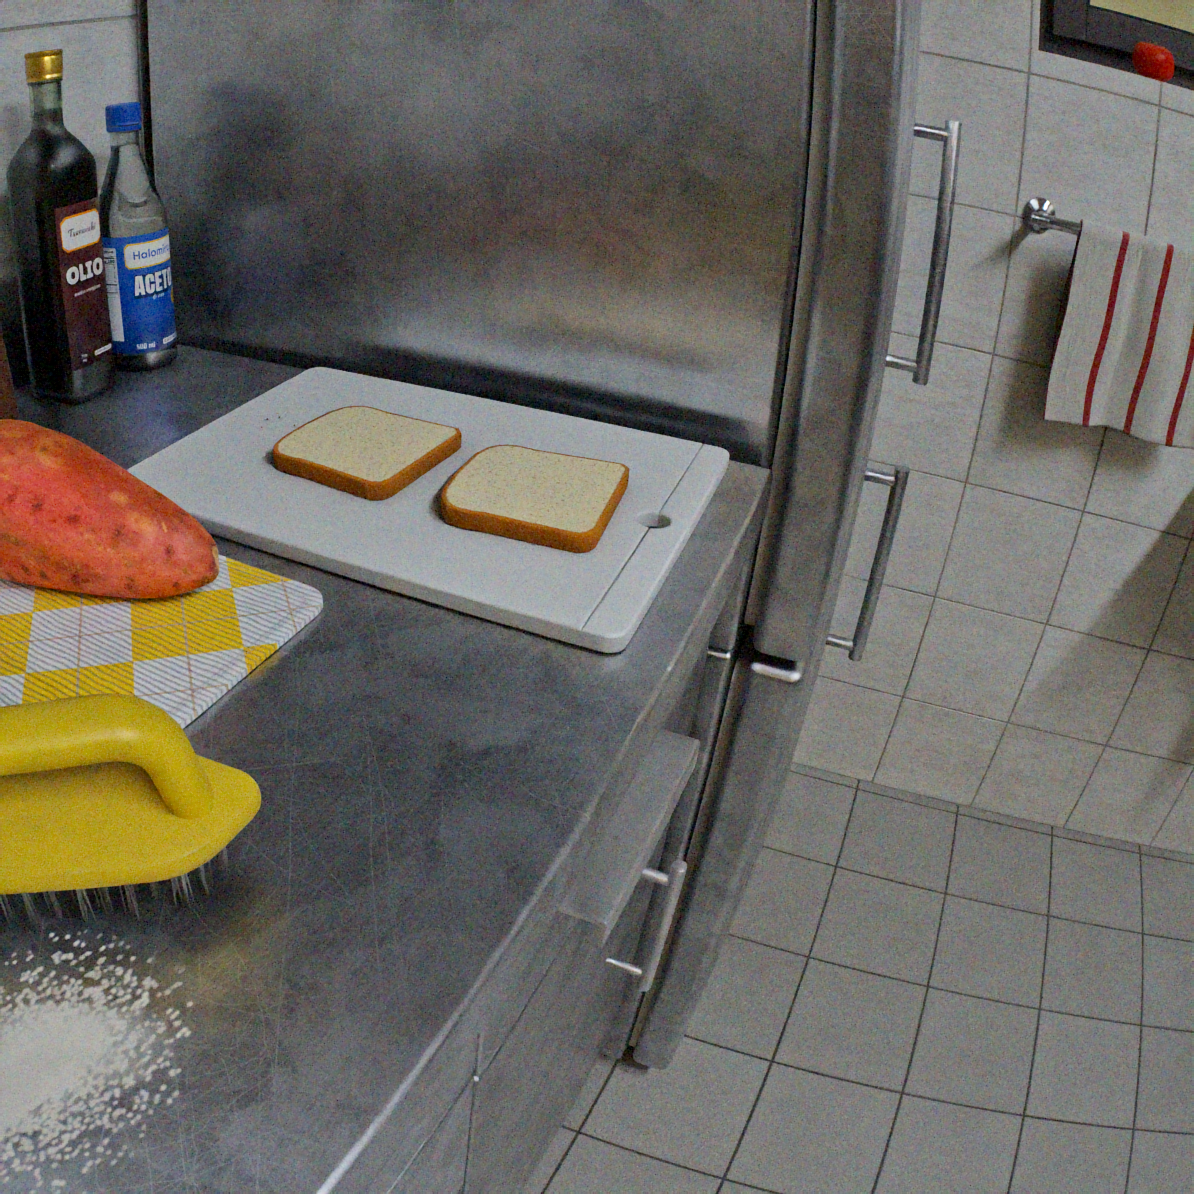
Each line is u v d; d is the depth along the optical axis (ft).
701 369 2.228
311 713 1.410
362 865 1.138
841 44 1.768
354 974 0.982
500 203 2.324
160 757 0.990
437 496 1.955
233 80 2.567
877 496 4.457
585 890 1.518
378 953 1.011
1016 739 4.460
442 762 1.315
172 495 1.956
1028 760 4.456
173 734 1.017
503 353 2.484
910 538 4.438
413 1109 0.874
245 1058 0.868
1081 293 3.353
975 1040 3.319
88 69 2.612
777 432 2.257
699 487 1.986
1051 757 4.372
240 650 1.527
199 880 1.104
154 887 1.039
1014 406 3.923
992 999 3.515
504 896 1.091
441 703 1.434
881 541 3.996
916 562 4.463
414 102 2.327
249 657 1.510
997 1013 3.428
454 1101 1.365
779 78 1.867
